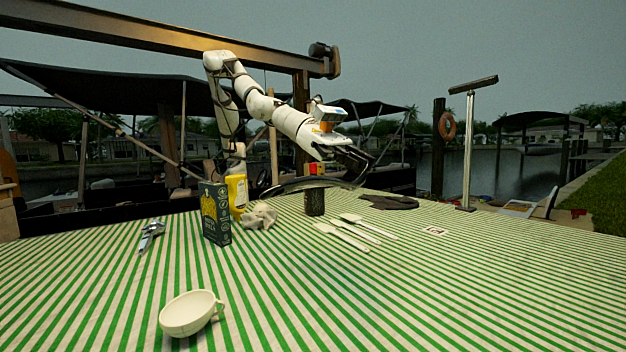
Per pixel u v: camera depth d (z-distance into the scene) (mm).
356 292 404
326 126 446
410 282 428
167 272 493
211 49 1926
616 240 565
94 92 2752
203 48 1891
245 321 344
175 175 2598
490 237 615
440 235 641
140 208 2145
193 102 3754
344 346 295
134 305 388
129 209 2099
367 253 550
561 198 3925
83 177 1882
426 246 576
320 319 343
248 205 1062
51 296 418
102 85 2449
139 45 1735
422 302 372
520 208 2789
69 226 1881
